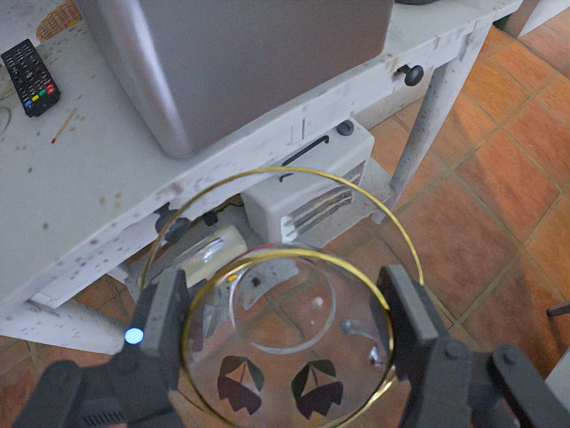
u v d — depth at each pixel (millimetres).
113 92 321
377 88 443
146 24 157
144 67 180
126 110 308
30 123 311
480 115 1381
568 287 1024
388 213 136
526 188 1214
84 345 442
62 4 1589
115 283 1089
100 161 283
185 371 102
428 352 90
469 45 493
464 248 1115
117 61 205
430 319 102
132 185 270
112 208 262
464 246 1118
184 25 172
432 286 1062
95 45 363
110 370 75
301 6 211
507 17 1618
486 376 80
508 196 1199
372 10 255
